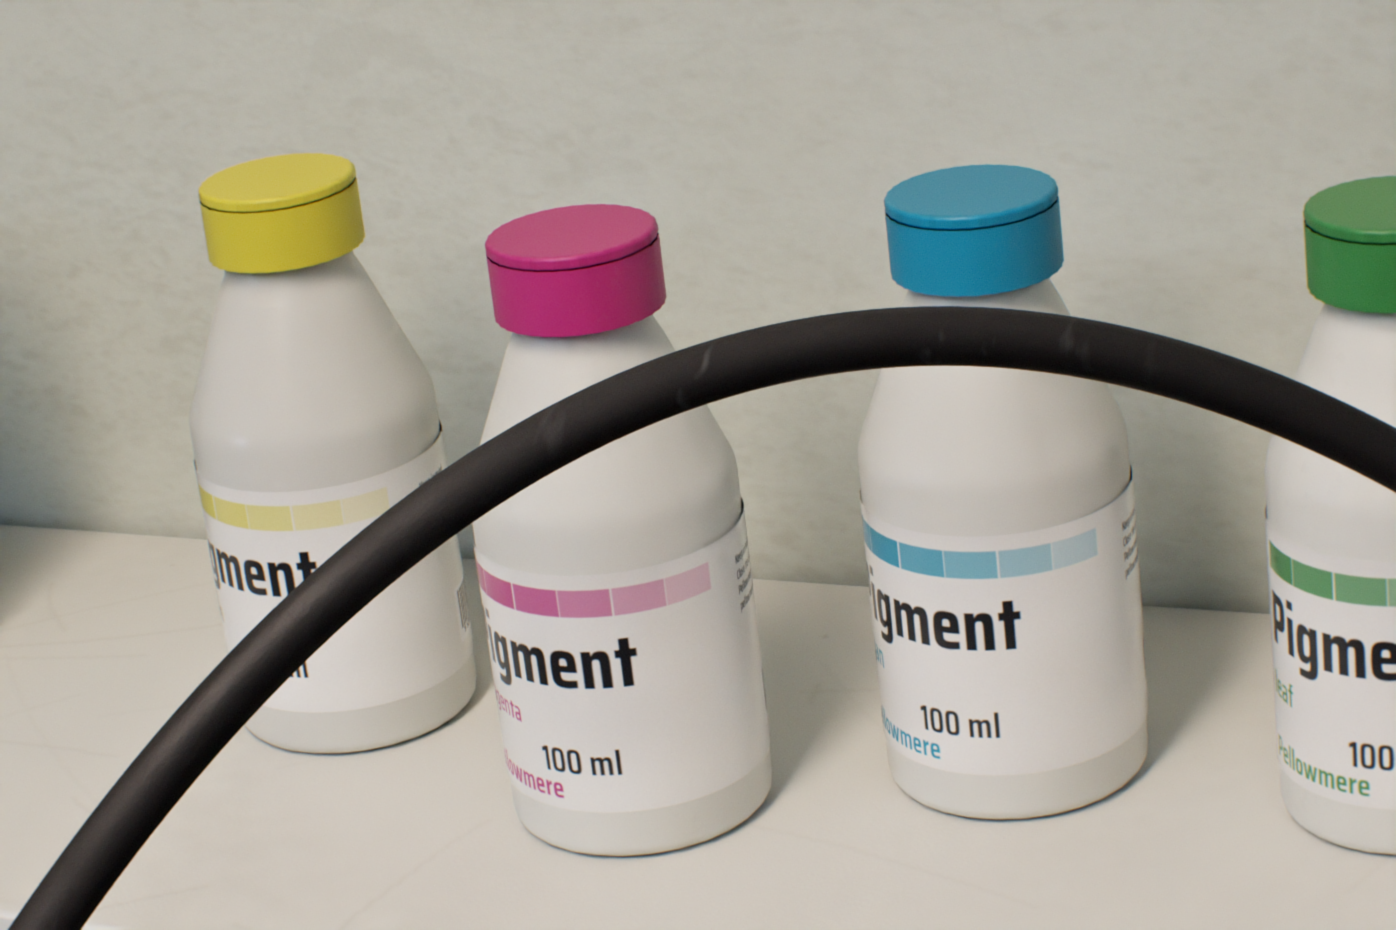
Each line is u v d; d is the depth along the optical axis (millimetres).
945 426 678
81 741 788
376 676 759
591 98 806
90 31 854
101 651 835
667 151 803
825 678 778
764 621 810
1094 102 757
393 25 819
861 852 700
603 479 680
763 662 789
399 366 751
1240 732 730
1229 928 655
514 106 815
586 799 703
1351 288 641
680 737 698
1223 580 789
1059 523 681
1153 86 750
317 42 829
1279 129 743
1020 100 764
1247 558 785
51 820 752
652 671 692
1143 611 792
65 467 909
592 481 680
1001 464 676
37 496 917
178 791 380
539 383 683
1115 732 703
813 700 768
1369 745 663
